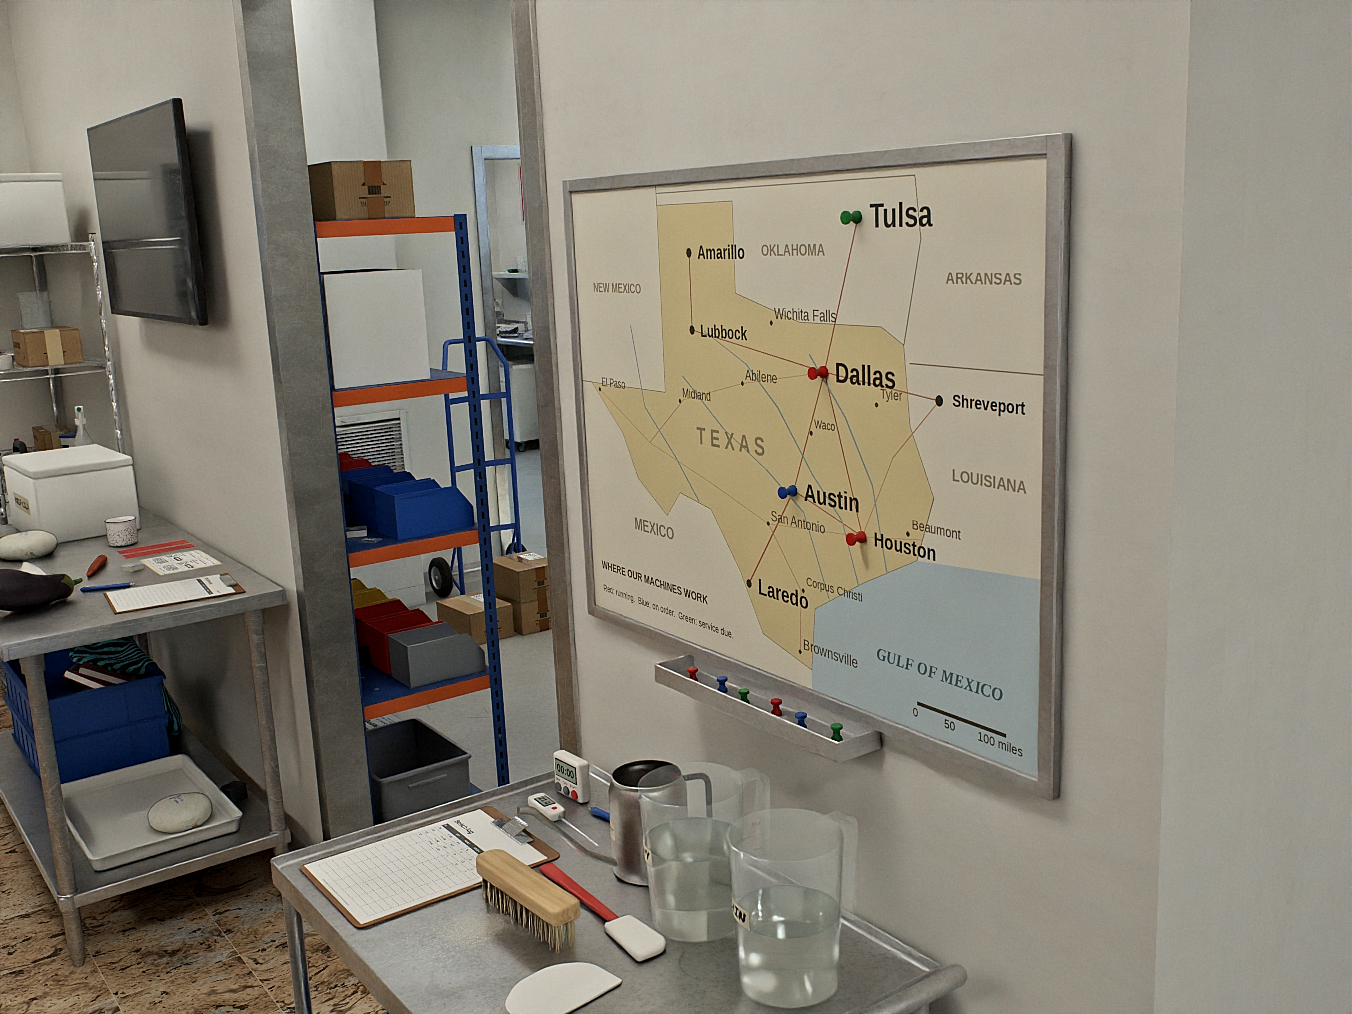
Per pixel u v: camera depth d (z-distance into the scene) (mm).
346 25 5831
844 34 1529
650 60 1841
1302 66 1290
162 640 4806
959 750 1537
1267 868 1482
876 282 1533
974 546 1473
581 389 2105
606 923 1746
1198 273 1242
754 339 1732
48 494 4074
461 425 6688
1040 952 1506
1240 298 1287
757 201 1683
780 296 1676
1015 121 1351
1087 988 1458
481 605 5879
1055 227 1311
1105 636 1362
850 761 1728
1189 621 1319
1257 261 1295
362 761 3553
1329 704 1508
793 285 1652
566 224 2057
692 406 1869
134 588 3522
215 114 3393
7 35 5273
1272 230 1302
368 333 3510
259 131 3152
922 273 1472
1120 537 1327
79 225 4834
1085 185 1295
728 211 1734
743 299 1737
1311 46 1294
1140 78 1228
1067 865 1453
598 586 2163
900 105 1475
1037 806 1475
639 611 2072
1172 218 1224
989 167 1372
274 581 3611
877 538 1600
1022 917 1521
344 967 3314
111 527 4019
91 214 4656
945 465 1490
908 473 1540
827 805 1783
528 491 9097
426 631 3883
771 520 1764
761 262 1696
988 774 1505
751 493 1790
